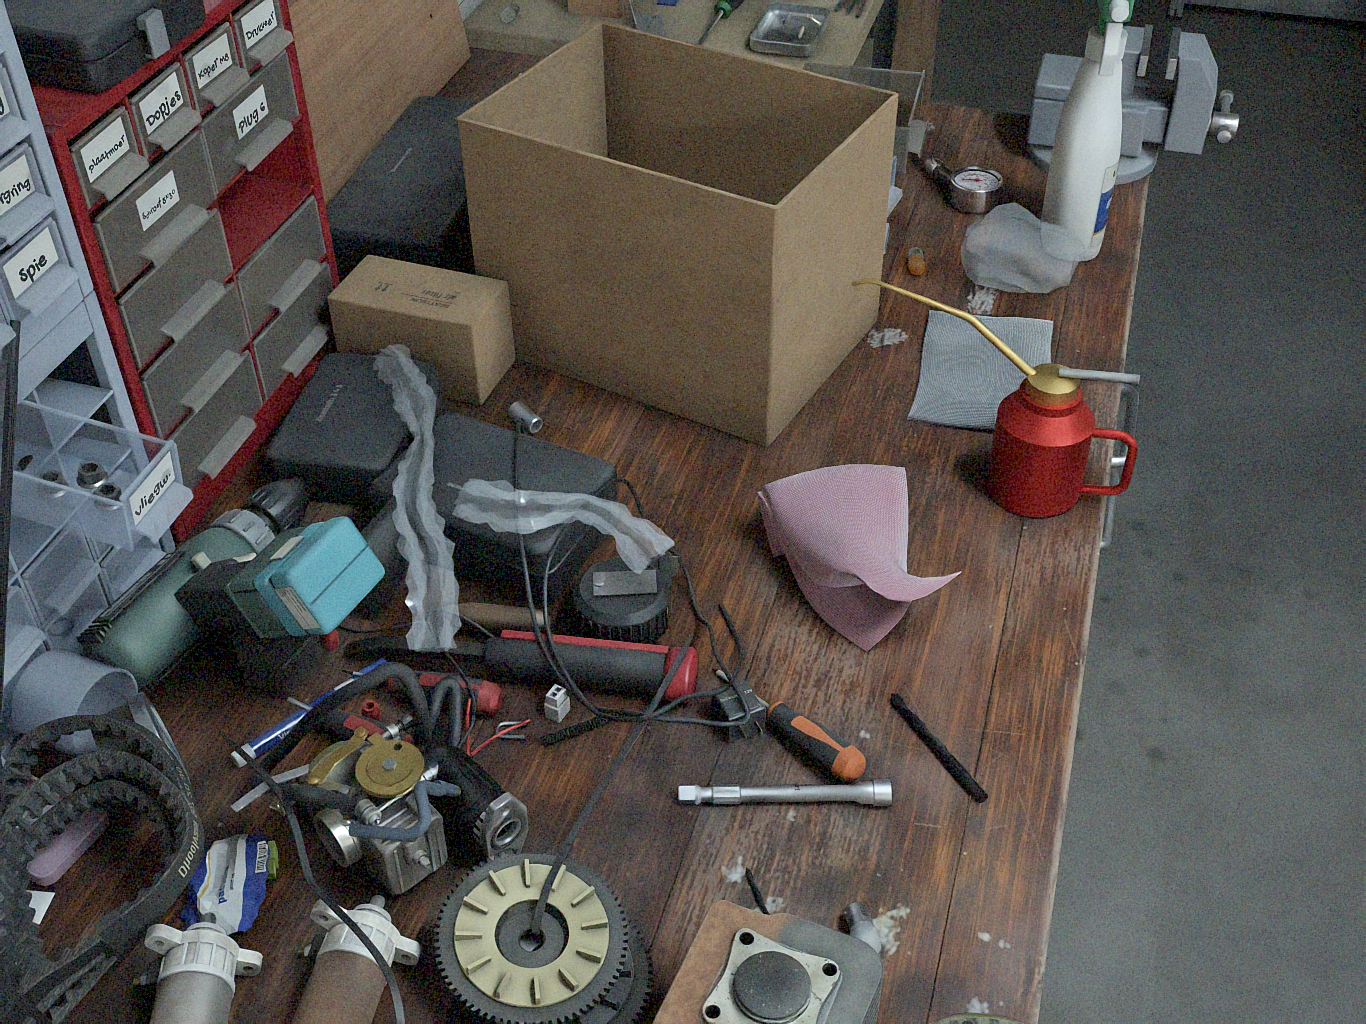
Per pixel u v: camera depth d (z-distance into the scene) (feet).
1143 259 10.373
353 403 4.119
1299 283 10.124
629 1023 2.827
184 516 3.910
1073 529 3.917
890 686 3.517
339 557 3.245
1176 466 8.703
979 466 4.114
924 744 3.385
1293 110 11.998
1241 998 6.158
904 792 3.285
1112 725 7.253
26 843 3.038
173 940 2.862
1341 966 6.262
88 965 2.797
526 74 4.266
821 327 4.231
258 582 3.215
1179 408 9.113
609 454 4.173
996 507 3.986
